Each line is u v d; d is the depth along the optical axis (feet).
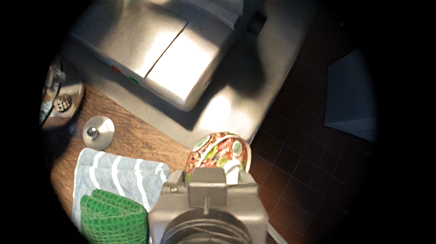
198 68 0.738
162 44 0.727
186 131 0.936
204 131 0.945
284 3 1.148
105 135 0.864
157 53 0.719
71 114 0.817
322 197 3.913
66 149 0.852
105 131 0.867
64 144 0.855
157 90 0.734
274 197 3.813
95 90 0.920
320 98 4.319
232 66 1.020
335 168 4.062
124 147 0.889
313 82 4.372
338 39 4.754
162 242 0.306
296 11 1.147
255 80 1.020
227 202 0.396
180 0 0.773
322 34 4.694
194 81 0.729
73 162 0.847
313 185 3.939
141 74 0.698
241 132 0.963
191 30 0.765
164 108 0.945
